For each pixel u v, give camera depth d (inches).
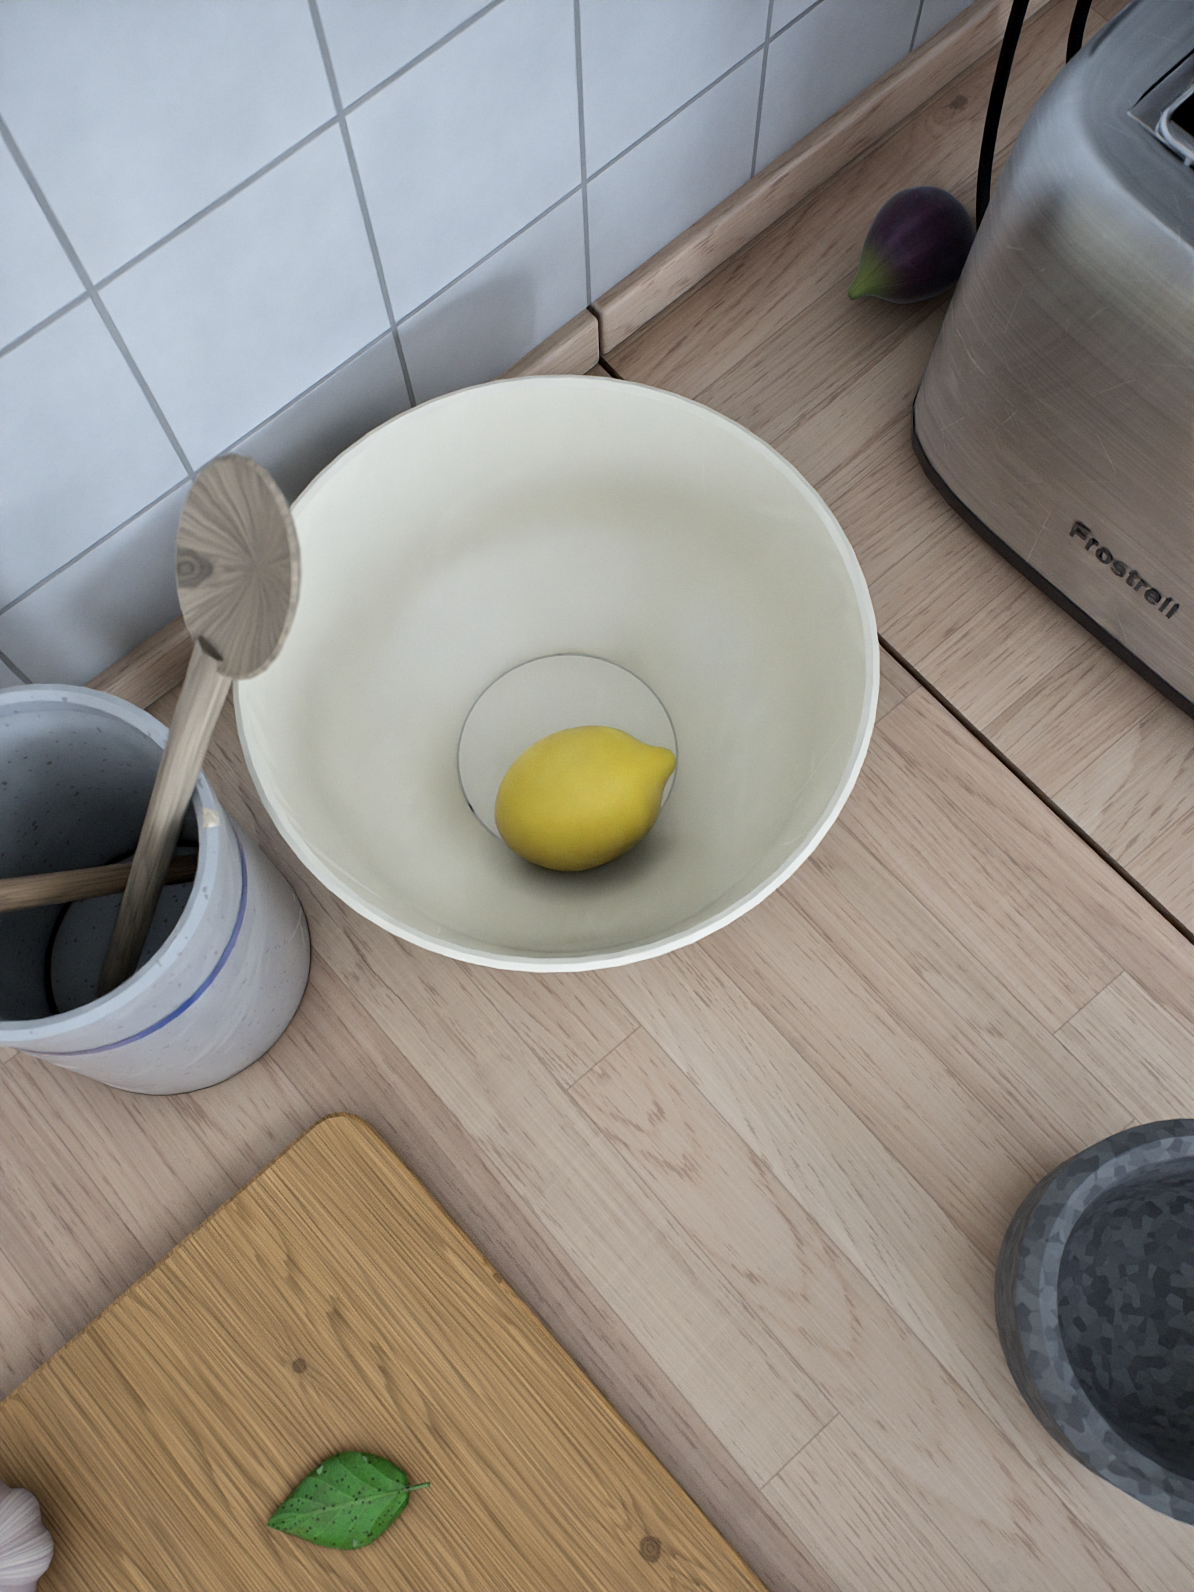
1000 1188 22.14
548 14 19.48
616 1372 21.52
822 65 24.91
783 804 21.92
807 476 25.66
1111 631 23.85
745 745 23.10
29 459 18.99
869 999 23.00
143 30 15.59
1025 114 27.62
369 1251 21.32
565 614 24.24
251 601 15.55
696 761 23.62
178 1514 20.41
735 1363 21.52
